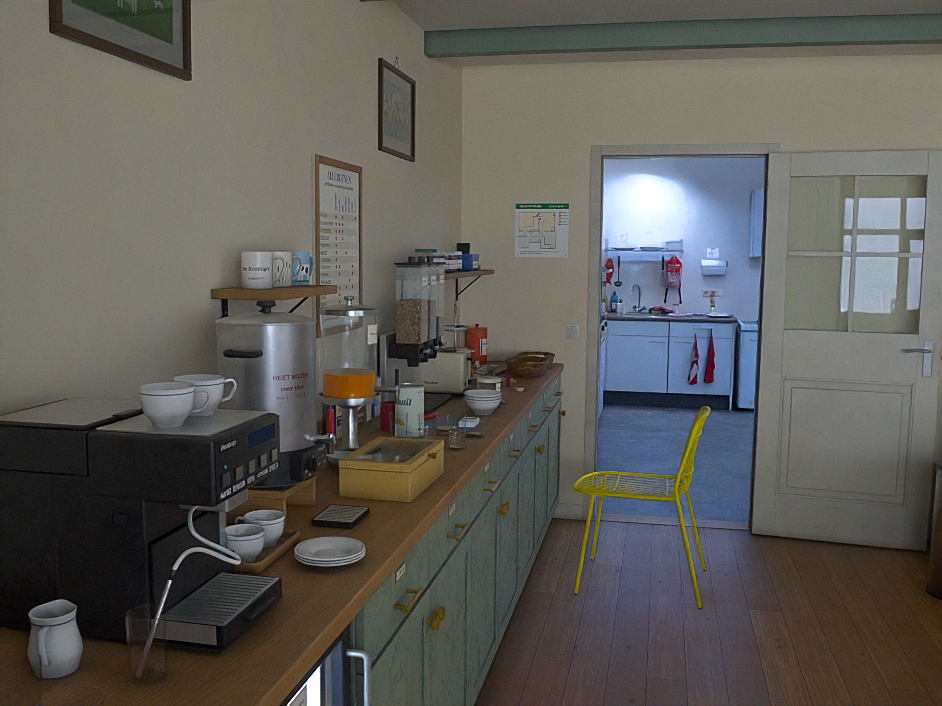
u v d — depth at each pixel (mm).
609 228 9395
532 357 4722
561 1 3676
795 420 4735
